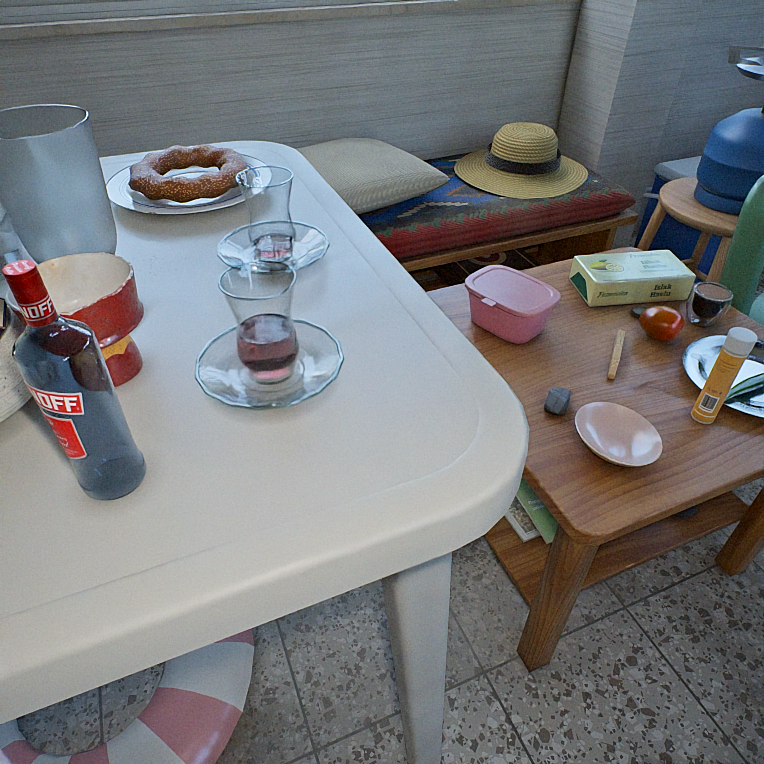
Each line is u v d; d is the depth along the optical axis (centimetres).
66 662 29.3
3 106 122.9
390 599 54.8
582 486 72.6
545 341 95.9
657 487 72.5
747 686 96.3
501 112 169.9
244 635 96.5
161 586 31.6
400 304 53.5
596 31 155.5
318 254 60.7
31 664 28.7
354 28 140.7
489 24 153.0
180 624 31.2
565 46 165.3
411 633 55.7
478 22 151.5
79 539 34.0
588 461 75.8
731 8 179.5
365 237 63.4
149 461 38.7
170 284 56.0
